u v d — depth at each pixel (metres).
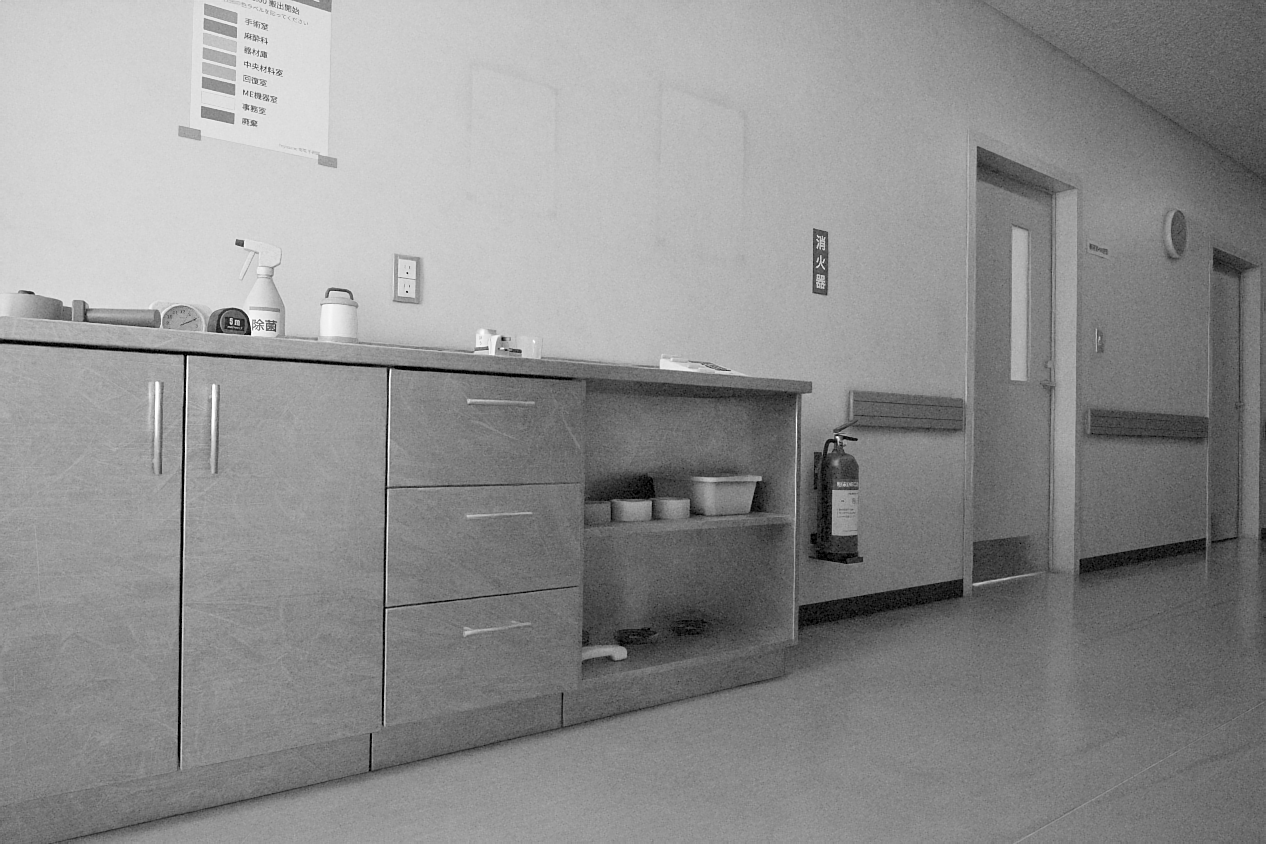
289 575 1.453
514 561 1.725
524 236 2.257
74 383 1.260
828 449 3.026
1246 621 3.106
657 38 2.536
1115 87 4.479
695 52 2.631
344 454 1.511
